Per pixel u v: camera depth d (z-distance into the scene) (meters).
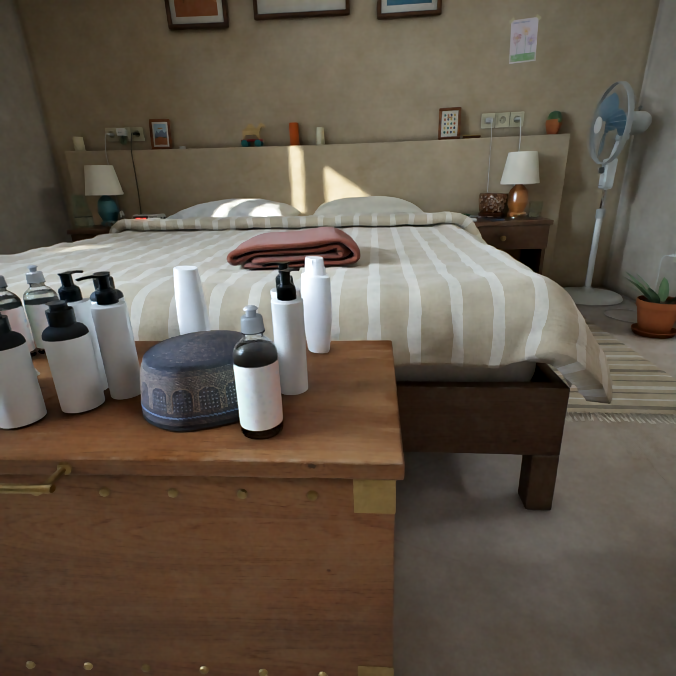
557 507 1.059
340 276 1.053
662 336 2.067
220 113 2.835
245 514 0.556
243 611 0.614
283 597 0.600
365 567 0.572
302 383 0.661
